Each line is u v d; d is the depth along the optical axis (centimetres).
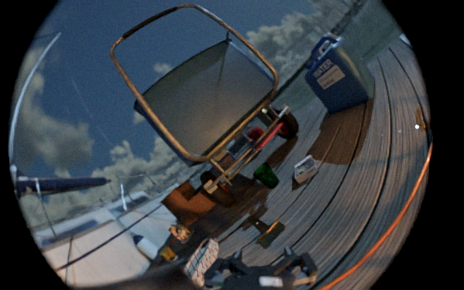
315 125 57.0
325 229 14.0
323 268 6.8
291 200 31.8
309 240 15.0
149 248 69.8
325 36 24.5
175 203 88.6
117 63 32.3
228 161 173.6
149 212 126.9
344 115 35.6
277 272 7.0
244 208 51.9
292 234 20.3
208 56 50.7
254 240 28.1
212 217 69.4
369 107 20.0
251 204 50.4
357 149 19.6
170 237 84.5
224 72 49.9
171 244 65.3
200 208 88.8
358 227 7.4
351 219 10.1
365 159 15.1
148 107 35.5
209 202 90.0
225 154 174.5
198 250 34.3
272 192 45.4
